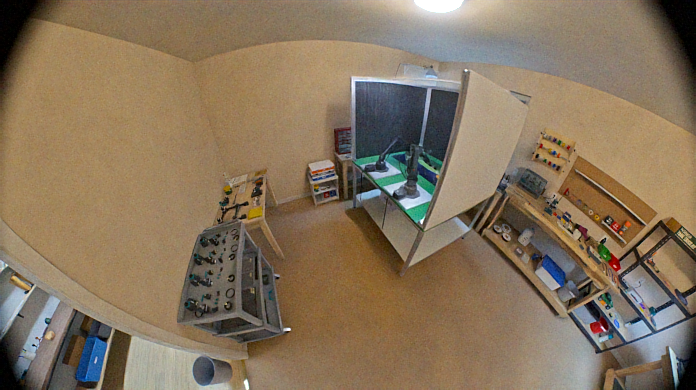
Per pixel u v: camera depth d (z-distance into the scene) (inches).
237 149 75.03
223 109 59.53
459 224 75.30
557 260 44.44
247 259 50.19
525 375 21.40
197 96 46.20
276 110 72.29
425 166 75.71
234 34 30.92
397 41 57.10
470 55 51.87
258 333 41.31
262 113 70.10
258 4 19.54
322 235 85.31
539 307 39.09
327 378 36.10
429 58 79.38
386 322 50.95
